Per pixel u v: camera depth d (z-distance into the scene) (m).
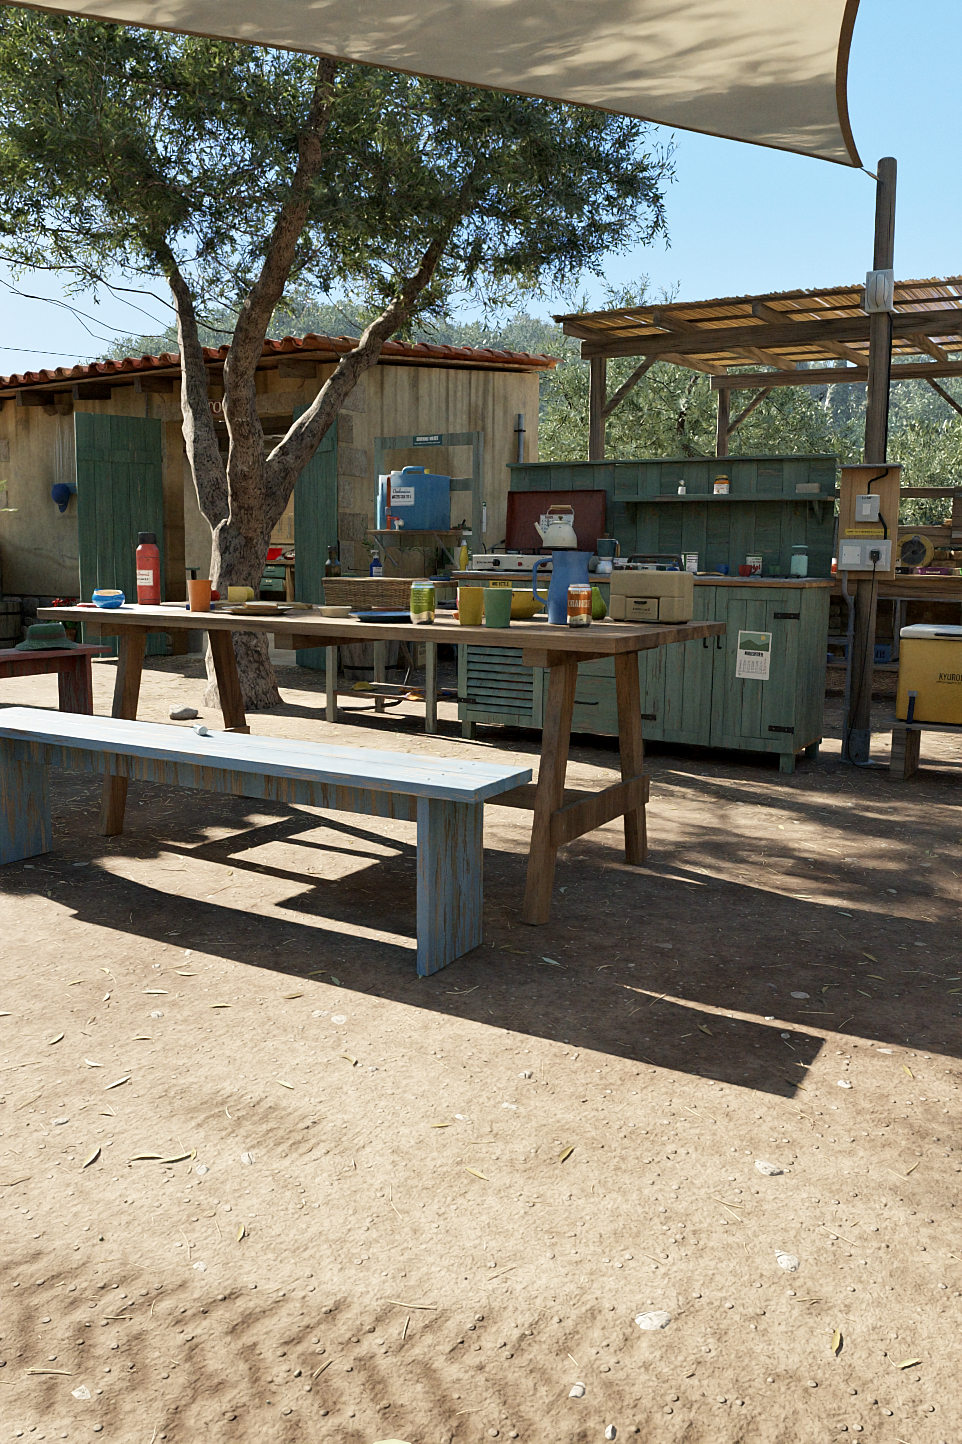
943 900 3.008
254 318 5.637
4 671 5.264
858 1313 1.333
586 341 7.672
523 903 2.956
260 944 2.615
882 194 4.659
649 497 5.323
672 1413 1.170
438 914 2.441
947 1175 1.644
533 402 11.259
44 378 9.579
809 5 2.787
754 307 6.685
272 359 8.292
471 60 3.319
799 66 3.222
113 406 9.815
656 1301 1.358
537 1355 1.261
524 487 5.827
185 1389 1.194
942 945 2.651
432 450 9.726
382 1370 1.233
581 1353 1.264
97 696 7.043
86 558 9.173
